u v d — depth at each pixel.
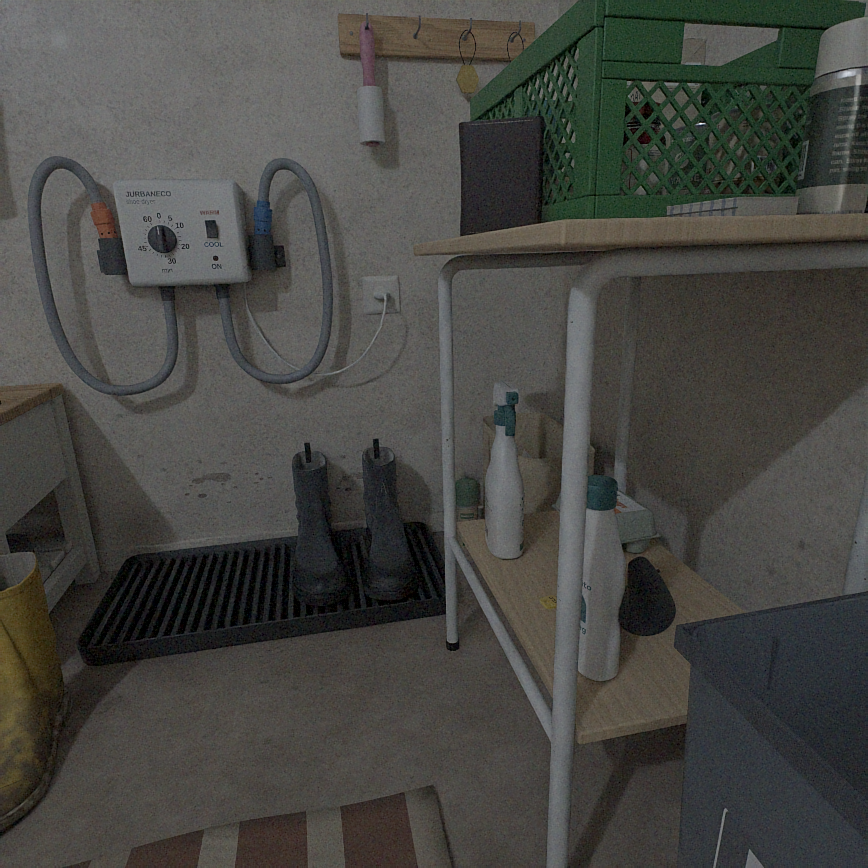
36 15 1.085
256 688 0.996
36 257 1.112
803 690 0.488
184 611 1.164
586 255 0.918
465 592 1.261
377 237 1.318
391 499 1.290
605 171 0.546
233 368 1.334
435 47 1.217
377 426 1.442
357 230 1.305
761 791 0.377
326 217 1.284
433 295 1.380
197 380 1.326
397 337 1.390
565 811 0.591
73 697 0.989
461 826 0.743
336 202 1.280
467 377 1.454
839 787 0.312
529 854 0.706
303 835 0.727
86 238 1.202
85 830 0.754
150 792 0.805
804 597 0.743
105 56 1.123
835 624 0.477
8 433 1.044
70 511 1.292
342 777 0.819
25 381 1.254
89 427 1.307
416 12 1.209
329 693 0.979
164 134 1.179
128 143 1.171
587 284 0.440
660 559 0.879
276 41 1.173
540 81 0.631
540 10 1.255
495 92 0.751
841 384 0.664
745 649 0.462
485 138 0.609
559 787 0.582
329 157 1.252
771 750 0.364
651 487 1.067
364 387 1.408
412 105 1.256
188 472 1.380
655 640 0.697
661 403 1.013
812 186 0.483
